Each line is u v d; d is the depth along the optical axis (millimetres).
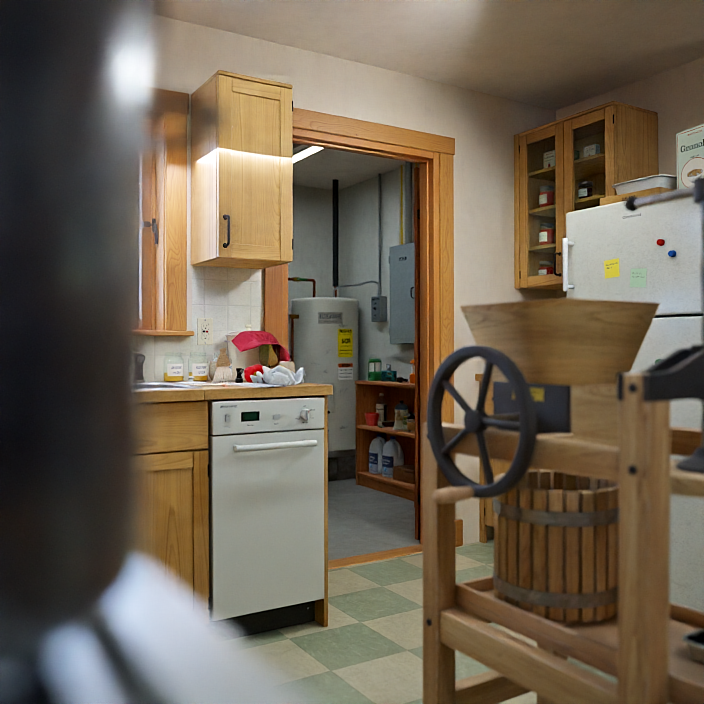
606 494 1608
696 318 2701
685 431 1627
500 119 3995
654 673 1258
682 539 2748
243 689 275
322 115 3385
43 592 219
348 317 5733
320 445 2684
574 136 4002
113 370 257
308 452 2658
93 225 241
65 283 226
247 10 2962
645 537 1252
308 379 5683
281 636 2619
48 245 219
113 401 258
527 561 1617
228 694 271
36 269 214
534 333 1609
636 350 1668
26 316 211
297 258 6166
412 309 5262
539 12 2979
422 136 3689
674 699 1271
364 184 6006
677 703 1266
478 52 3392
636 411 1269
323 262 6297
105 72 246
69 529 230
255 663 299
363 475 5465
